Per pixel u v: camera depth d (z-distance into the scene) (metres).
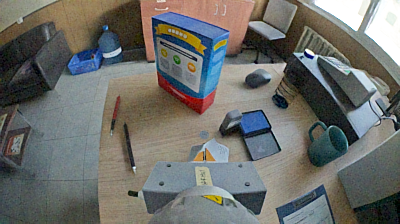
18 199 0.598
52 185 0.793
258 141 0.357
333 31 1.154
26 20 0.938
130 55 1.853
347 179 0.265
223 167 0.184
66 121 1.170
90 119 1.217
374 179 0.179
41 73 0.991
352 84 0.335
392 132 0.416
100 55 1.744
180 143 0.345
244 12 1.439
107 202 0.244
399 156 0.119
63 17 1.203
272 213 0.253
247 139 0.359
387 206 0.550
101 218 0.221
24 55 1.062
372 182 0.183
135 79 0.465
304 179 0.298
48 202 0.700
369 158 0.204
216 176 0.166
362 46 0.853
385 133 0.407
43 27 1.014
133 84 0.450
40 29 1.000
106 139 0.331
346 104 0.341
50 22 1.097
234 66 0.546
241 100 0.442
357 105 0.325
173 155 0.325
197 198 0.097
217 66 0.305
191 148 0.337
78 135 1.104
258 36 2.208
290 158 0.334
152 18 0.287
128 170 0.293
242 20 1.519
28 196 0.659
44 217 0.614
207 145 0.299
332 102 0.355
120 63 1.710
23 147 0.755
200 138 0.356
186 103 0.407
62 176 0.862
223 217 0.076
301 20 1.564
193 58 0.287
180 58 0.311
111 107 0.390
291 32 1.813
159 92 0.436
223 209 0.085
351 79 0.335
